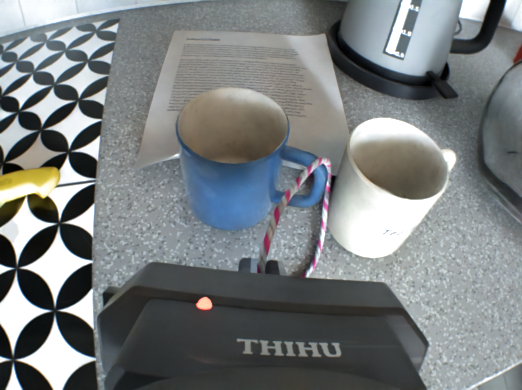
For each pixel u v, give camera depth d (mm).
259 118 309
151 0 537
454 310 296
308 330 108
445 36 394
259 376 58
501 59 573
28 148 356
